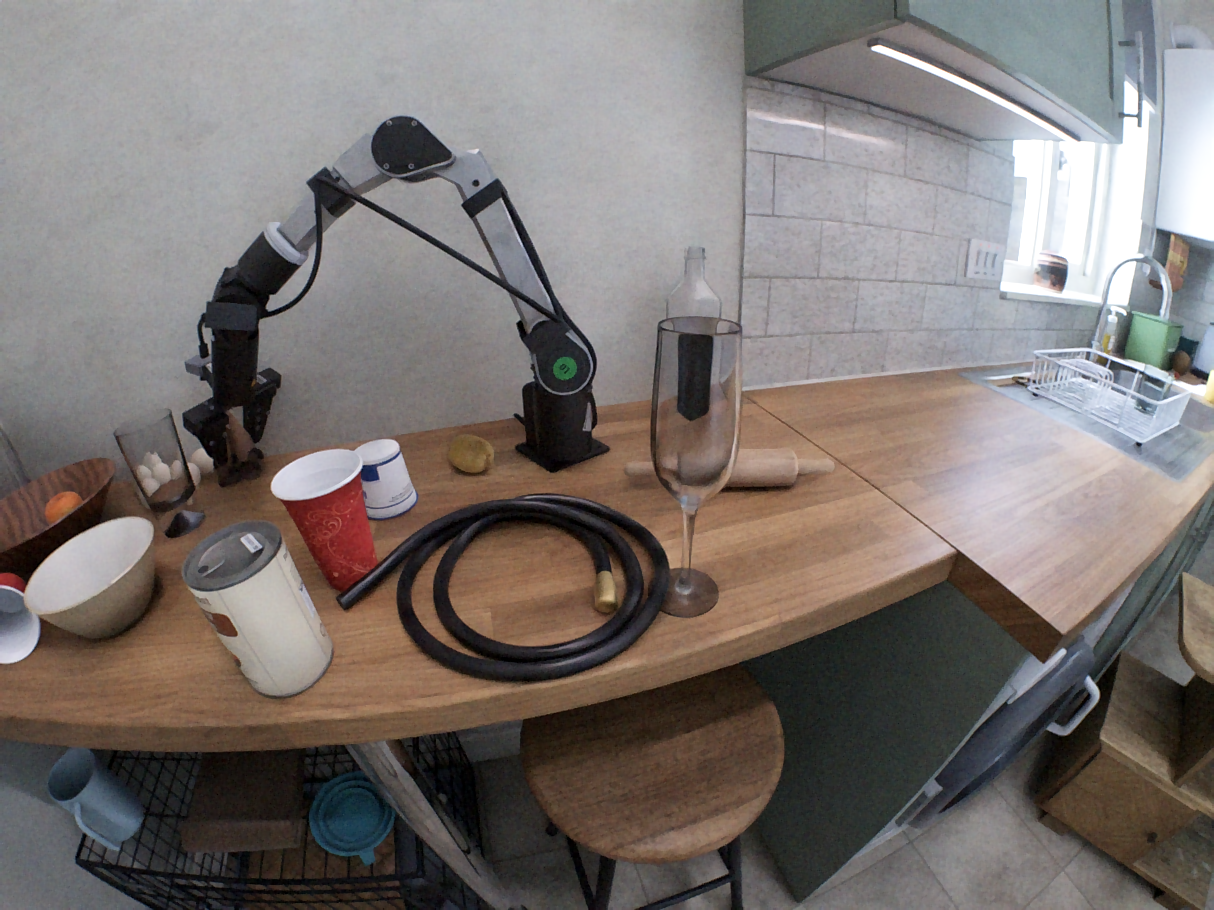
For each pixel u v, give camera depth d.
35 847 0.283
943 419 0.682
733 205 0.671
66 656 0.263
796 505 0.488
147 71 0.353
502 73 0.509
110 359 0.492
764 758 0.468
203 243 0.484
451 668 0.315
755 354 0.784
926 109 0.603
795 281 0.745
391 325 0.615
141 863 0.449
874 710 0.531
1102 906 0.469
